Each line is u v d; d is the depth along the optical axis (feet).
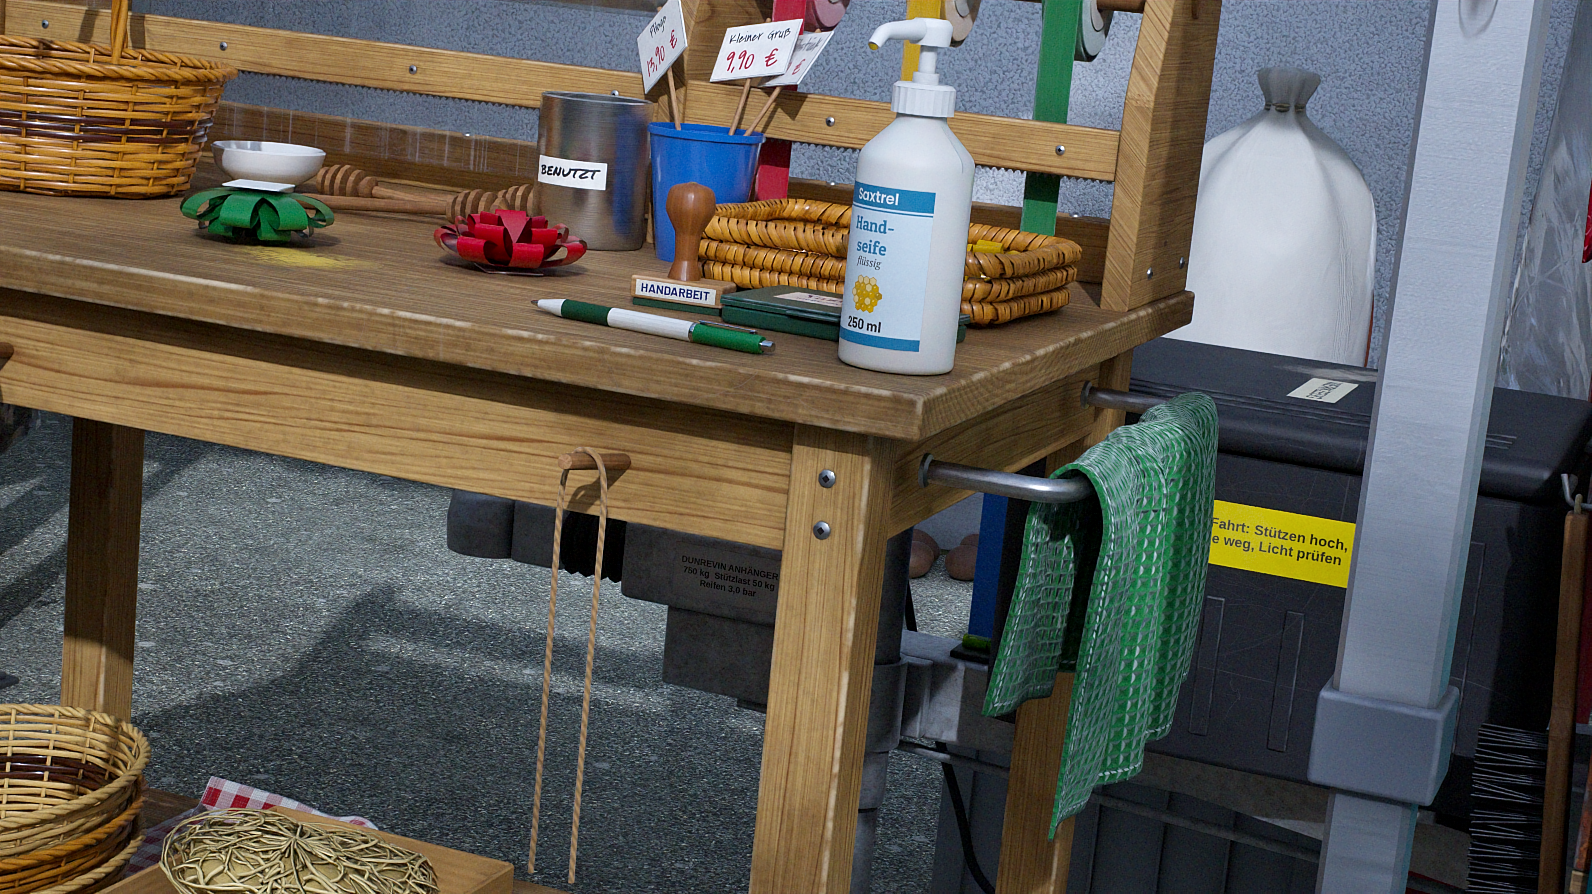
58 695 10.166
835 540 3.837
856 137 5.031
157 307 4.144
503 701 10.672
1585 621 8.447
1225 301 8.071
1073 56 4.950
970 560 13.496
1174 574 4.486
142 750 5.365
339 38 5.445
